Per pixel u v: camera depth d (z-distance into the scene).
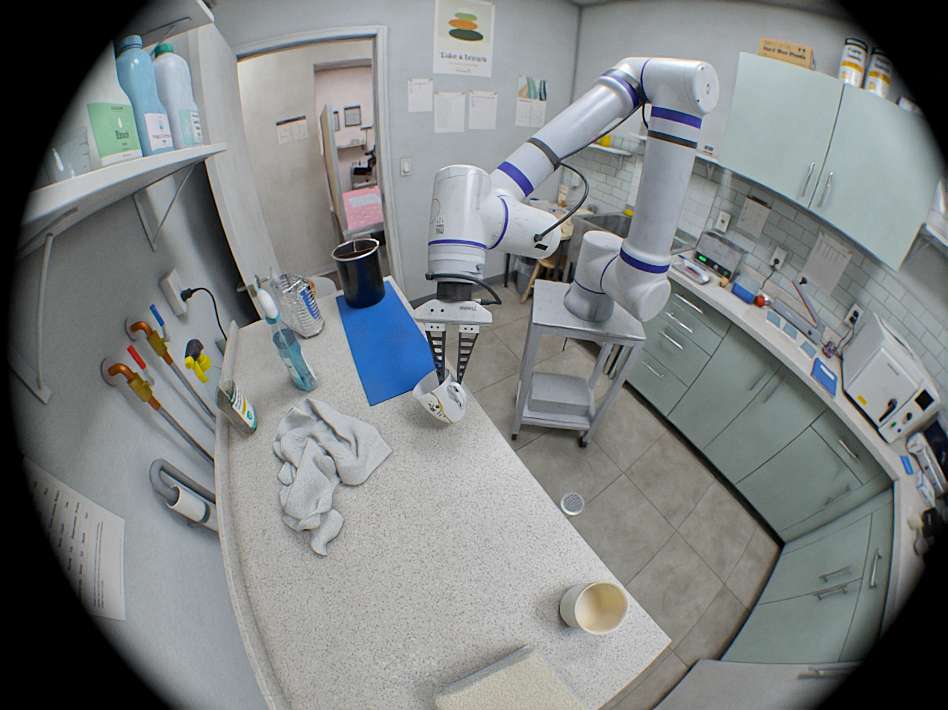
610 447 1.530
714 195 1.297
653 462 1.449
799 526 0.794
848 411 0.590
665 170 0.541
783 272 1.091
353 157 4.110
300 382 0.593
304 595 0.304
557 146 0.543
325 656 0.233
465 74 1.355
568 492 1.336
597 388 1.852
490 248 0.507
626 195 1.855
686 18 0.771
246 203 0.903
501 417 1.665
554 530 0.440
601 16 1.163
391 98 1.262
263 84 1.311
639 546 1.101
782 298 1.129
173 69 0.169
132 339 0.300
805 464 0.792
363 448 0.506
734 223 1.263
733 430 1.163
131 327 0.298
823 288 0.891
